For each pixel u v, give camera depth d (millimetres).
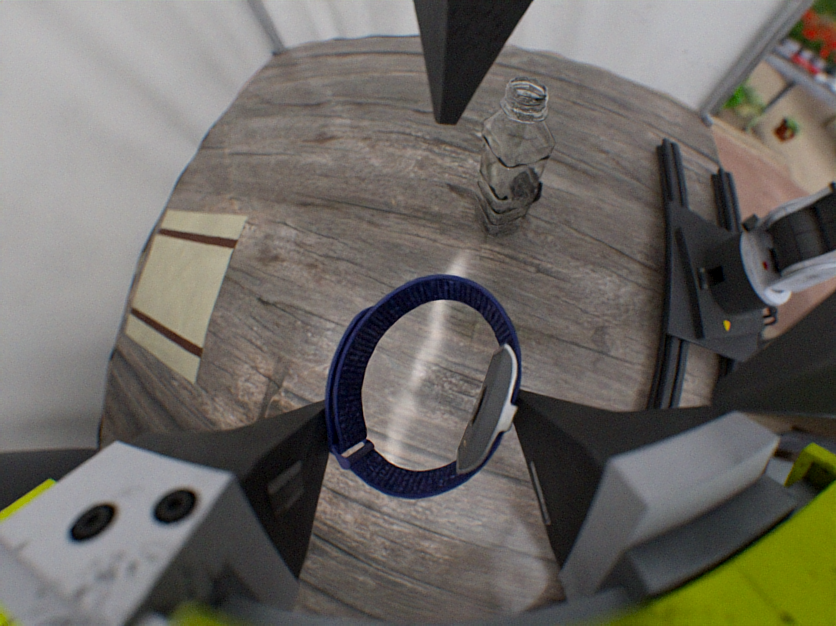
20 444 186
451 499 270
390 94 409
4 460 85
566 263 311
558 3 299
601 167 333
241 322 347
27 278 197
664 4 206
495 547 248
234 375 332
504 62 405
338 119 409
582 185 330
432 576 247
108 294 357
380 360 314
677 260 257
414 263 333
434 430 290
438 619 228
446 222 340
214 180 424
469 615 225
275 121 435
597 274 303
